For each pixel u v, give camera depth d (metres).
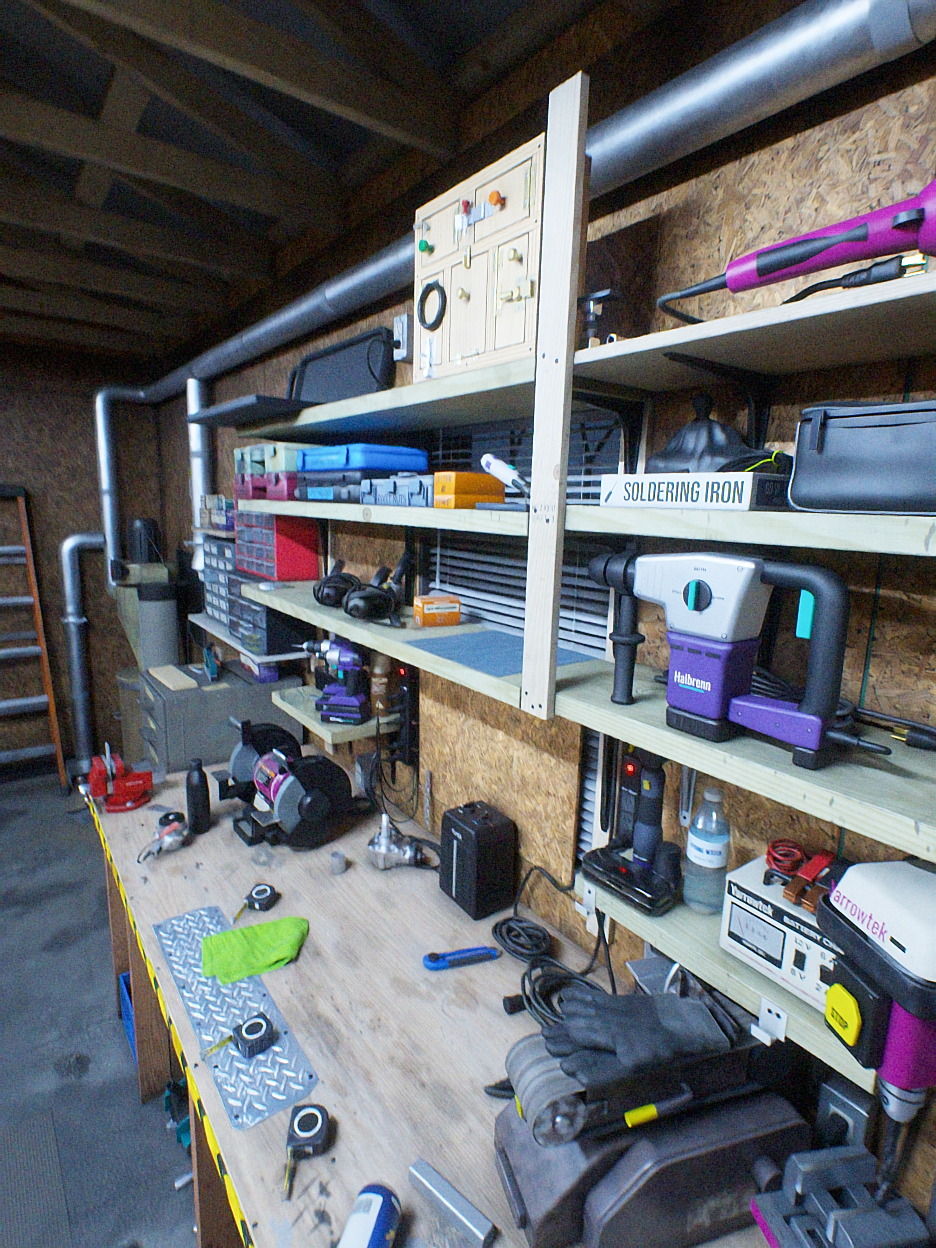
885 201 0.870
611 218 1.231
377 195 1.891
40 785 4.080
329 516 1.637
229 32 1.246
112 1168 1.787
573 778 1.427
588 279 1.288
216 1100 1.074
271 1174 0.960
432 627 1.594
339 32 1.377
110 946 2.657
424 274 1.217
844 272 0.917
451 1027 1.237
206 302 2.955
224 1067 1.135
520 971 1.390
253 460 2.046
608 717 0.968
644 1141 0.864
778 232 0.985
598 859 1.139
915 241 0.608
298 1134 0.989
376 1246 0.820
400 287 1.720
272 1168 0.968
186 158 1.763
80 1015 2.304
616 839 1.271
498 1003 1.299
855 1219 0.717
